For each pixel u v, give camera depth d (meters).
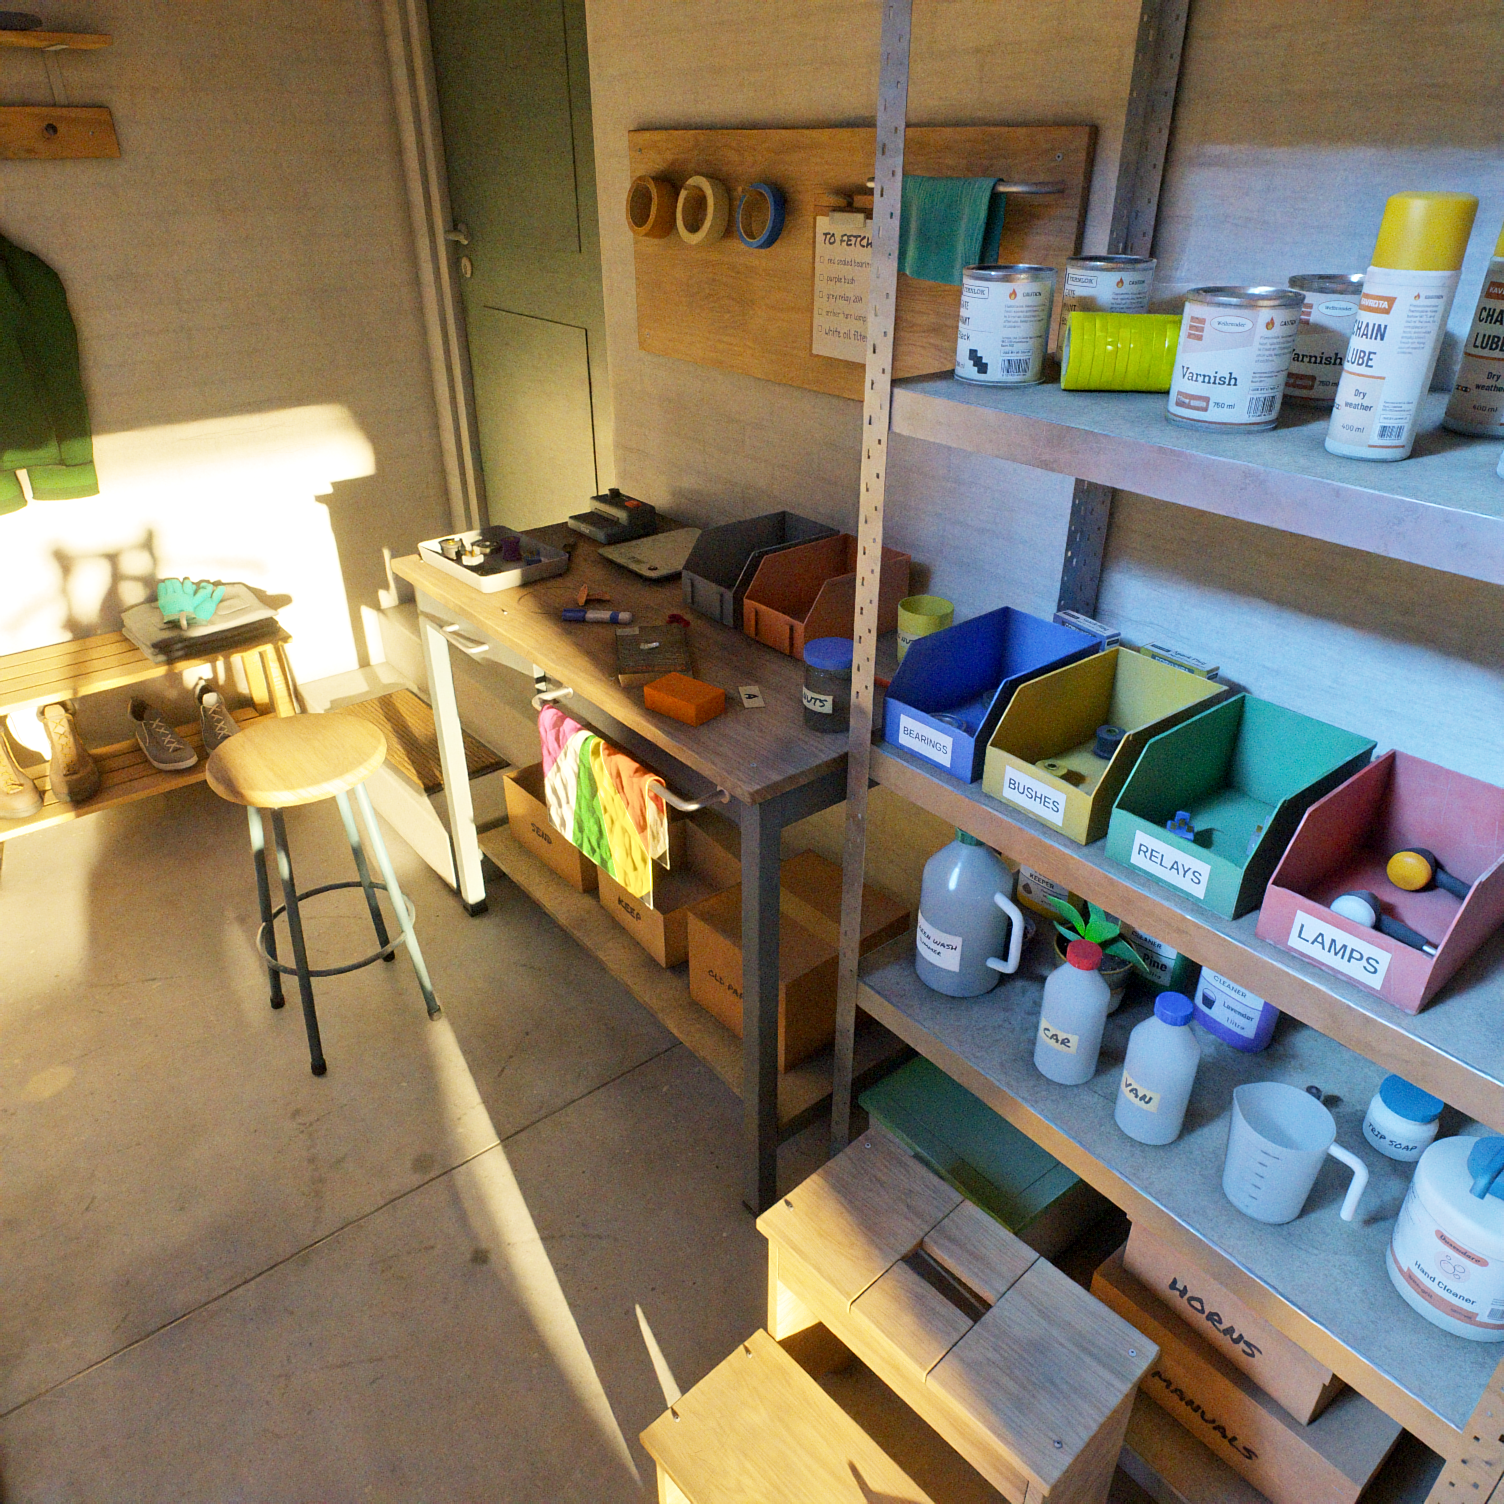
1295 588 1.389
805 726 1.564
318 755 1.984
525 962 2.438
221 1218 1.862
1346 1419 1.330
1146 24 1.288
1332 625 1.366
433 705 2.339
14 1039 2.233
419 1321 1.699
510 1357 1.649
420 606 2.186
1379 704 1.351
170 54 2.536
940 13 1.534
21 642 2.795
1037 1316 1.232
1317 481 0.879
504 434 3.048
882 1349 1.248
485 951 2.471
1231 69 1.262
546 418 2.838
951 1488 1.487
